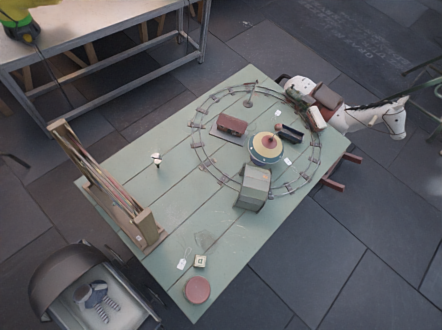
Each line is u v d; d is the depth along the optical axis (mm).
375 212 1852
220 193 1085
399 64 2682
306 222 1740
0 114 1775
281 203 1104
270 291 1513
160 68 1994
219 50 2386
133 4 1511
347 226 1771
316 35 2705
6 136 1709
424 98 2494
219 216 1039
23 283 1356
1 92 1855
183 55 2289
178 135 1183
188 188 1074
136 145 1129
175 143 1162
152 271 913
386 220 1835
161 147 1143
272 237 1660
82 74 1877
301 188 1151
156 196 1039
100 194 996
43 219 1510
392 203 1906
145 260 926
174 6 1605
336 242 1707
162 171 1092
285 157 1213
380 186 1959
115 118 1893
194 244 976
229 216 1045
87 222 1538
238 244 1000
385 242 1758
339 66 2529
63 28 1342
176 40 2322
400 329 1524
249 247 1001
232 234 1014
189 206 1040
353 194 1893
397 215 1866
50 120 1809
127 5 1499
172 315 1387
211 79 2206
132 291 1096
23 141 1710
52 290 894
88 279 1184
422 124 2328
